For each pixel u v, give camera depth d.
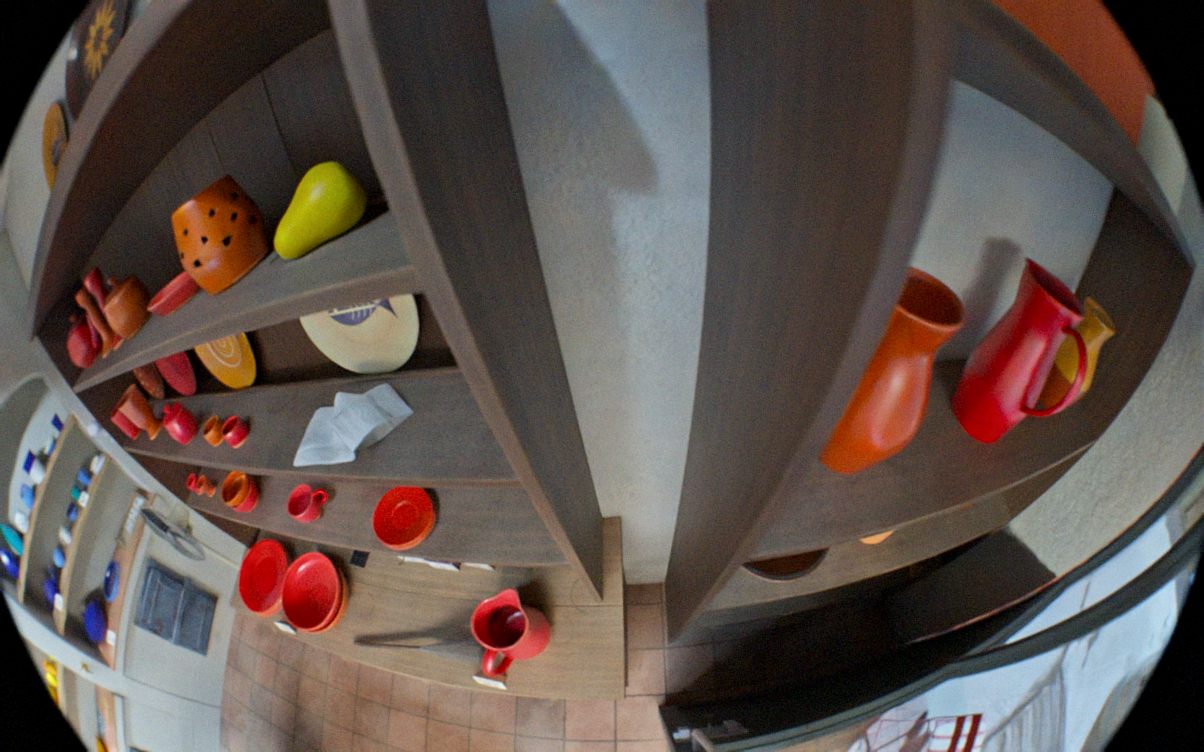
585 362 0.601
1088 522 0.343
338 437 0.435
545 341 0.466
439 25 0.164
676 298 0.512
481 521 0.679
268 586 0.854
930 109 0.078
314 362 0.575
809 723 0.455
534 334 0.411
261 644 1.371
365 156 0.338
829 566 0.714
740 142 0.265
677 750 0.468
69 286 0.268
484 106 0.260
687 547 0.808
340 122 0.303
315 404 0.500
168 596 0.975
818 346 0.195
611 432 0.737
